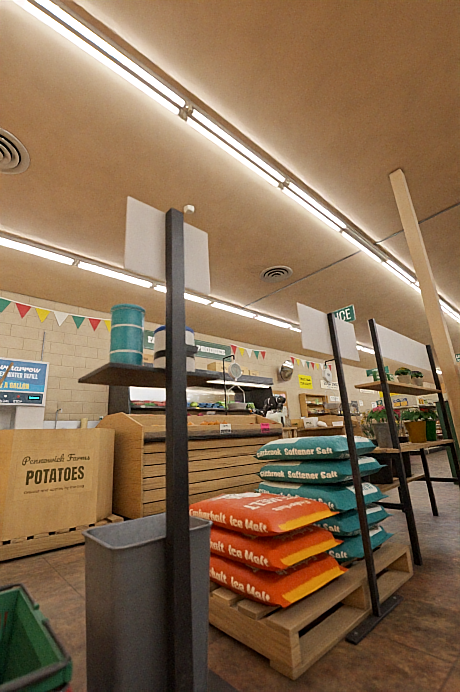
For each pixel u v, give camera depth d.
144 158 2.893
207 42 2.053
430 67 2.256
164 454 2.666
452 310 6.945
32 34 1.946
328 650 0.964
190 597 0.752
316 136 2.769
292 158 2.983
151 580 0.759
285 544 1.095
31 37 1.960
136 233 0.973
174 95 2.286
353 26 2.002
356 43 2.096
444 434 3.725
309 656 0.921
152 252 0.996
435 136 2.815
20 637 0.717
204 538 0.879
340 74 2.283
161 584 0.773
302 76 2.286
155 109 2.464
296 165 3.064
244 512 1.138
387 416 1.755
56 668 0.505
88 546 0.844
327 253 4.609
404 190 3.076
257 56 2.147
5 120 2.464
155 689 0.711
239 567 1.129
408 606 1.180
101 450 2.446
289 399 9.360
